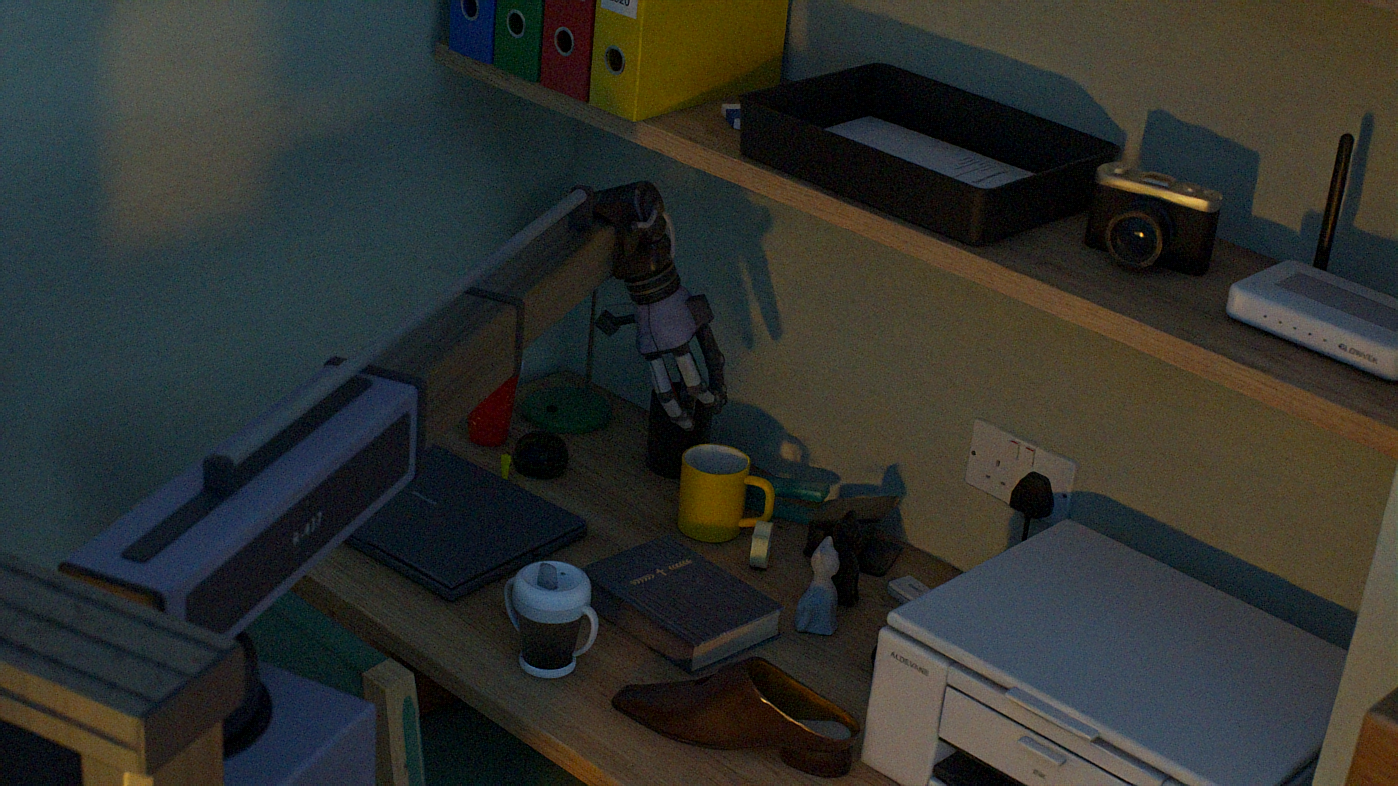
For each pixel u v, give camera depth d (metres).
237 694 1.394
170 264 2.434
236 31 2.382
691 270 2.765
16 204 2.249
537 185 2.834
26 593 1.414
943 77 2.399
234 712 1.583
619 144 2.797
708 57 2.421
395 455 1.811
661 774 2.142
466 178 2.733
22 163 2.236
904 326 2.536
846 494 2.675
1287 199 2.132
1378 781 1.606
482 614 2.386
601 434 2.812
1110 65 2.239
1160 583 2.207
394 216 2.666
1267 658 2.087
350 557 2.471
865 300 2.569
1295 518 2.222
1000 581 2.184
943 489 2.560
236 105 2.421
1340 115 2.064
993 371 2.459
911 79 2.404
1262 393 1.896
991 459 2.483
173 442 2.532
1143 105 2.223
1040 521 2.467
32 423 2.368
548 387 2.925
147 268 2.411
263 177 2.489
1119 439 2.358
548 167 2.837
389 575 2.443
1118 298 2.020
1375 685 1.785
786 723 2.145
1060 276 2.057
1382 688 1.780
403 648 2.331
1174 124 2.203
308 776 1.589
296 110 2.488
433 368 1.880
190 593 1.525
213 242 2.469
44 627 1.379
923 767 2.126
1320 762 1.844
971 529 2.545
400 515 2.518
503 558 2.451
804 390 2.679
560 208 2.158
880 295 2.550
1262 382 1.894
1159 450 2.324
